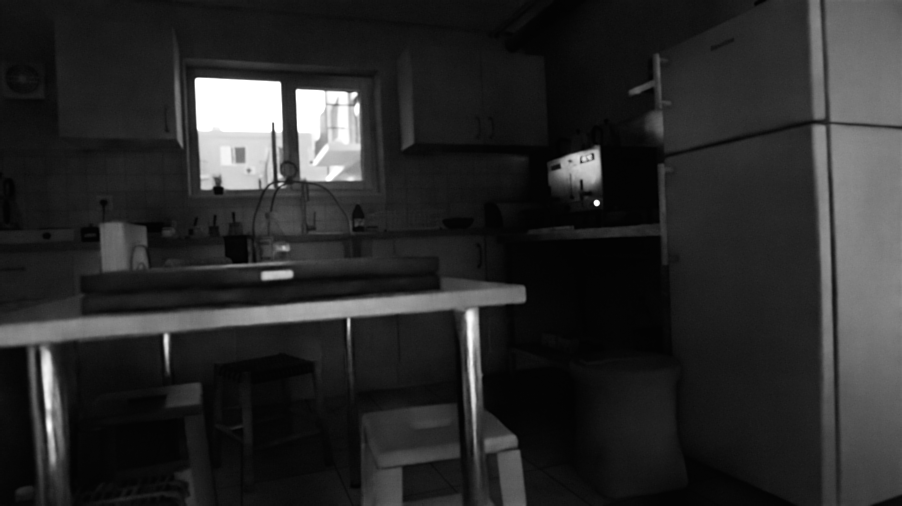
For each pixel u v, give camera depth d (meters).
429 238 3.183
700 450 1.800
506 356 3.423
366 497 1.241
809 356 1.430
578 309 3.528
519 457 1.034
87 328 0.620
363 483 1.195
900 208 1.509
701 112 1.733
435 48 3.473
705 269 1.750
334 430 2.453
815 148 1.393
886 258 1.487
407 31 3.736
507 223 3.633
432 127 3.465
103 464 1.499
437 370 3.267
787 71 1.449
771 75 1.494
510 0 3.444
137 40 2.894
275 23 3.439
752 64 1.548
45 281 2.531
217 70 3.484
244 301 0.716
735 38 1.597
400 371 3.189
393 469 0.977
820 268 1.398
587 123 3.360
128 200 3.148
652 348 2.271
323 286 0.752
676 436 1.716
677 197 1.849
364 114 3.789
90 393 2.593
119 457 2.207
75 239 2.730
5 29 2.946
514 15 3.581
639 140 2.917
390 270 0.784
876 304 1.473
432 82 3.465
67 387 1.242
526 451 2.103
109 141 2.927
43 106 3.009
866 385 1.459
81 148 3.073
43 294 2.528
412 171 3.738
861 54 1.454
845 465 1.430
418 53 3.434
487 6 3.518
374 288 0.776
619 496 1.667
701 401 1.789
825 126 1.424
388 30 3.690
